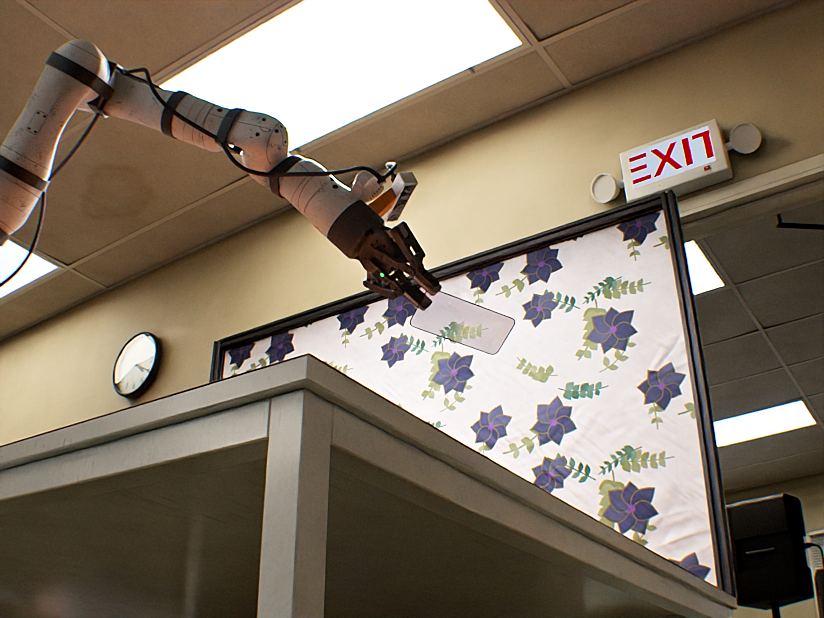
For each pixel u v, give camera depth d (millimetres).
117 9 2653
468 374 2226
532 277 2243
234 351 2755
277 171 1283
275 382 690
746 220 2548
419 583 1332
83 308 4275
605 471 1912
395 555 1169
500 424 2113
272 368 699
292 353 2607
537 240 2246
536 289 2221
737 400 5887
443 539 1093
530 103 3065
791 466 7166
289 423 678
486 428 2130
